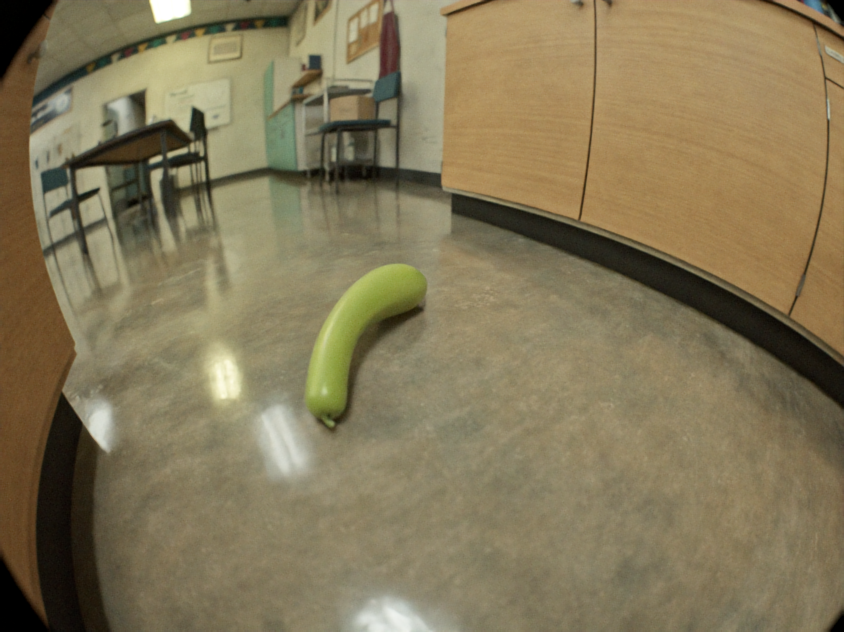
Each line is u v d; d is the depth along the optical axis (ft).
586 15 1.600
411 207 4.523
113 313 1.768
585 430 1.142
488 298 2.086
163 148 4.364
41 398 0.409
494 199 3.399
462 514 0.860
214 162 12.781
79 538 0.350
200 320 1.743
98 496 0.564
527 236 3.408
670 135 1.636
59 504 0.353
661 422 1.137
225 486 0.836
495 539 0.782
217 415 1.107
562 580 0.642
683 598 0.470
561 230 3.021
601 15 1.504
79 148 6.256
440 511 0.868
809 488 0.546
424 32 4.890
